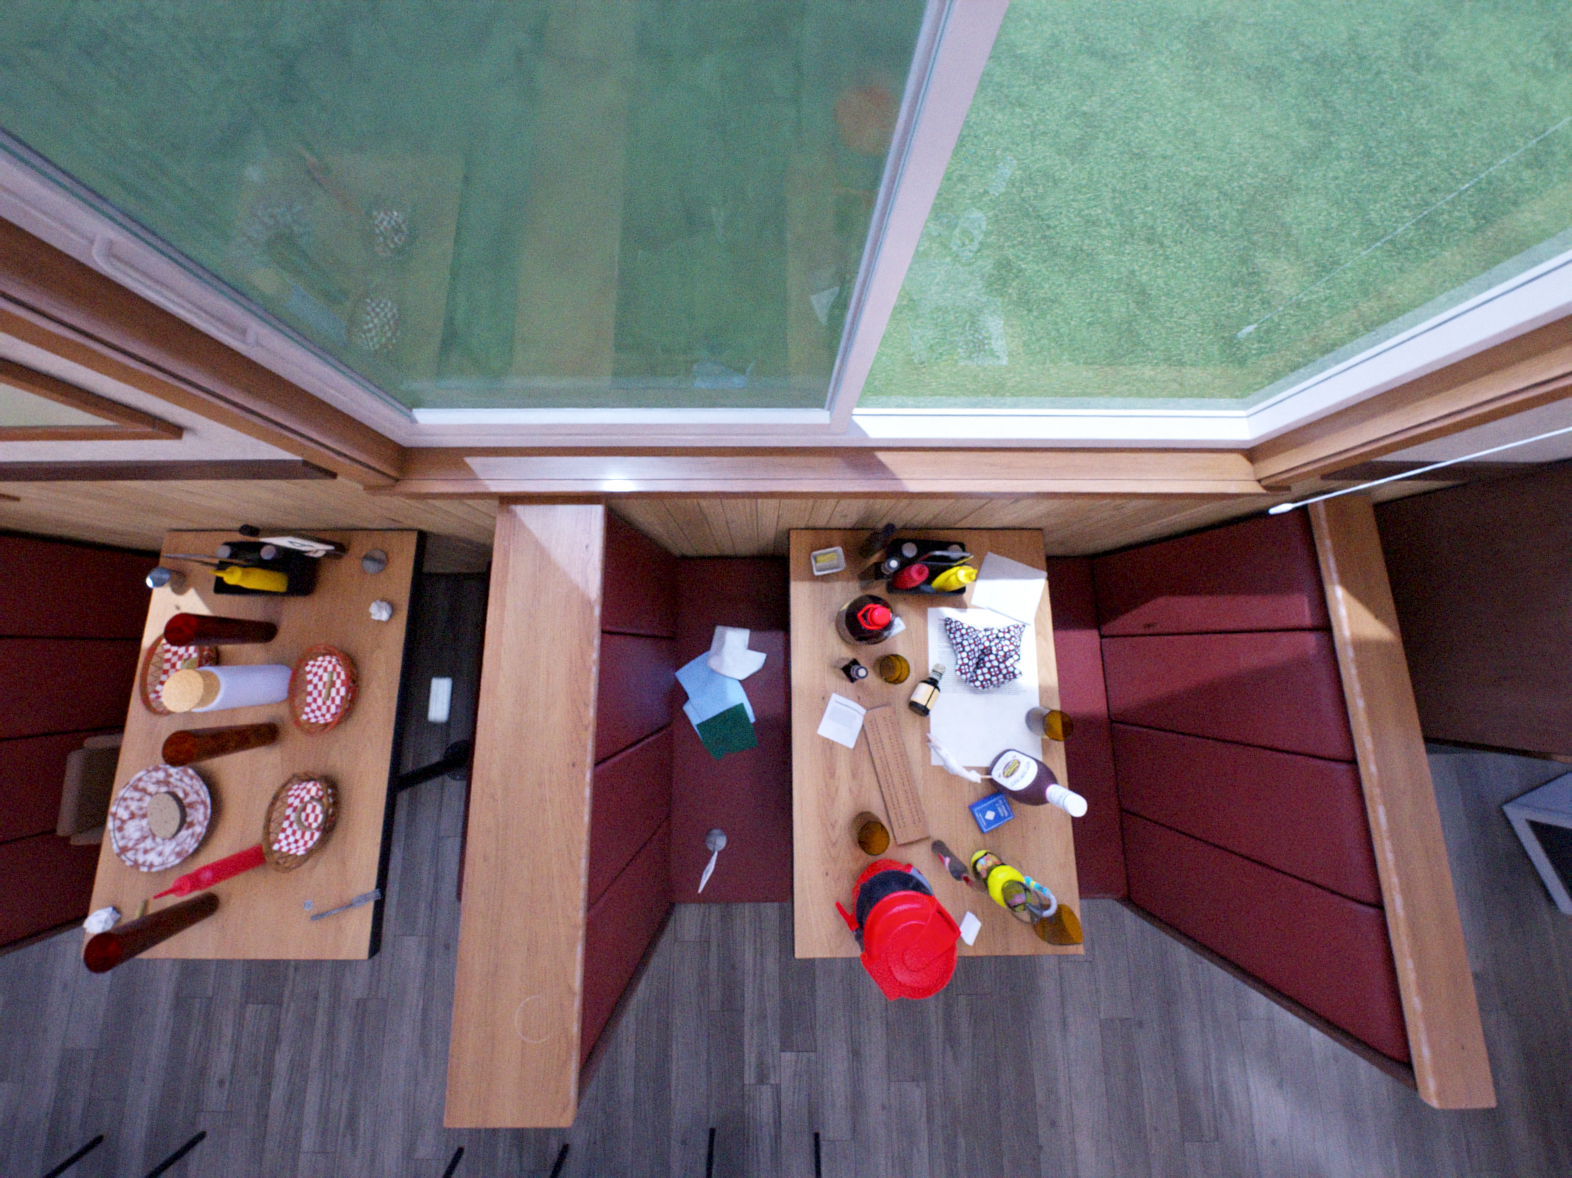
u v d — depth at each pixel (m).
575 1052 0.688
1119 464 0.803
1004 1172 1.529
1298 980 0.869
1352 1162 1.540
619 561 0.929
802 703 1.037
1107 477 0.798
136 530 1.106
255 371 0.557
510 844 0.730
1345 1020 0.801
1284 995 0.896
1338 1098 1.571
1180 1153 1.541
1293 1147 1.546
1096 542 1.270
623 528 0.952
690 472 0.793
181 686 0.863
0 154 0.326
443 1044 1.574
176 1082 1.546
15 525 1.050
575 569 0.802
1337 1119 1.560
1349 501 0.835
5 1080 1.540
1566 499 0.692
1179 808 1.104
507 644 0.780
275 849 0.947
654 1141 1.534
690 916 1.646
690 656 1.343
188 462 0.696
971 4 0.254
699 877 1.249
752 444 0.795
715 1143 1.535
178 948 0.945
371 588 1.069
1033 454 0.804
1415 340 0.577
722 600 1.370
